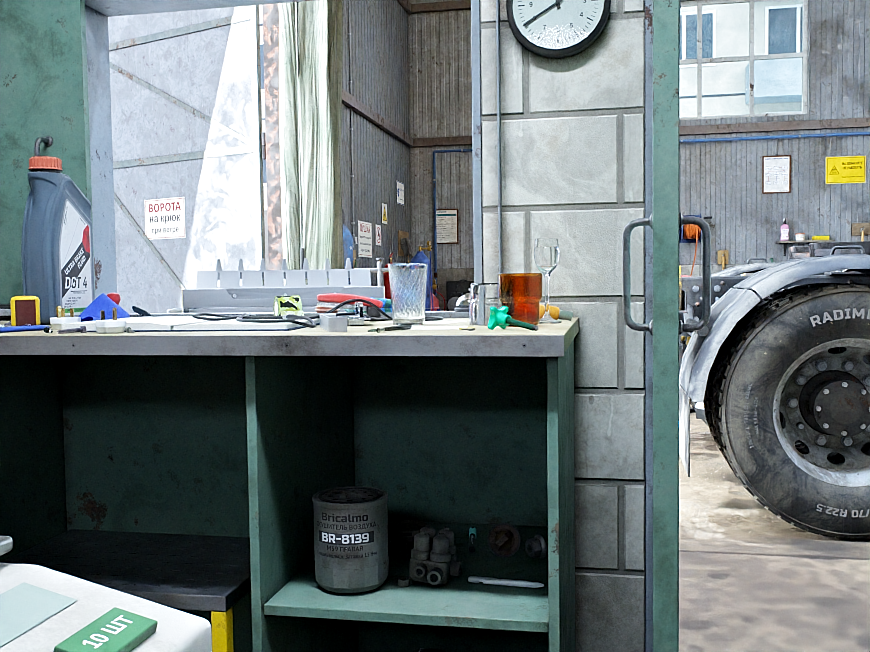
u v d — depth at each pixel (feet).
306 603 4.934
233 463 6.865
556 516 4.542
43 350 4.941
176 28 24.586
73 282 6.341
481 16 6.332
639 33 6.127
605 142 6.213
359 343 4.582
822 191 33.341
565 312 5.764
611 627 6.398
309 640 5.669
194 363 6.881
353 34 28.425
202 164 24.352
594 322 6.298
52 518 6.992
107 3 7.054
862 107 32.882
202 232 24.492
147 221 25.605
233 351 4.720
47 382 6.935
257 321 5.192
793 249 15.732
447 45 35.778
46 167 6.166
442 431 6.527
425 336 4.512
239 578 5.565
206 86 24.116
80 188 6.907
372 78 30.669
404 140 34.529
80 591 1.334
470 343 4.468
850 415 11.626
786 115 33.411
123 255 26.225
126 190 26.004
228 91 23.709
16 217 7.030
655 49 4.181
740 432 11.542
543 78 6.271
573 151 6.259
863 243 13.668
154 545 6.295
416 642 6.658
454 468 6.525
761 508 13.085
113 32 25.926
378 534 5.078
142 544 6.323
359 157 29.157
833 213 33.309
